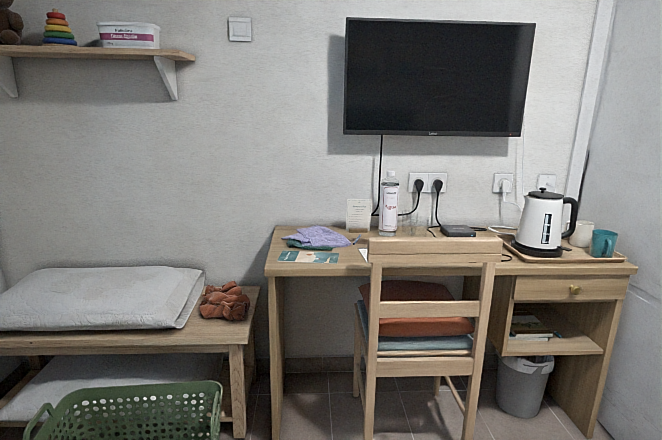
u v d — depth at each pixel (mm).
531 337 1655
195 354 1873
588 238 1642
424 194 1880
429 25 1594
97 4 1604
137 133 1741
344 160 1819
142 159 1771
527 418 1806
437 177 1853
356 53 1607
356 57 1611
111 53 1453
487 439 1689
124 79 1682
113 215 1829
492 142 1833
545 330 1679
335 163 1820
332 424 1752
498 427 1753
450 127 1704
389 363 1447
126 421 1498
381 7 1661
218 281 1940
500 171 1871
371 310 1381
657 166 1488
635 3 1596
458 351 1487
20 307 1476
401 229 1862
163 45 1656
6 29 1503
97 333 1520
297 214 1873
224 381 1850
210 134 1758
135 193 1808
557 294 1503
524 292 1494
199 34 1652
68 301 1505
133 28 1480
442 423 1769
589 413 1682
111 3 1606
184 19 1635
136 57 1567
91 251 1868
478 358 1454
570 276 1486
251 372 1915
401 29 1592
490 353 2121
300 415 1799
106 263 1887
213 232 1875
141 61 1667
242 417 1641
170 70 1620
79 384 1620
